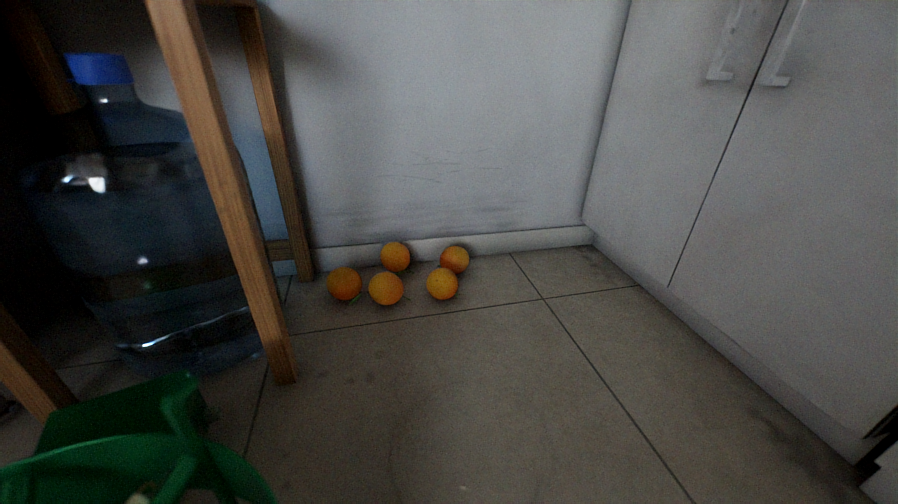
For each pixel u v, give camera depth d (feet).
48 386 1.660
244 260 1.580
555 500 1.561
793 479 1.694
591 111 2.977
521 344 2.382
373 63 2.369
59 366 2.041
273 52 2.193
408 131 2.652
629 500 1.576
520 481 1.623
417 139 2.700
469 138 2.807
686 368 2.271
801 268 1.709
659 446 1.804
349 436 1.766
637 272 3.082
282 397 1.938
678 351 2.400
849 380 1.574
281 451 1.685
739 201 1.964
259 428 1.779
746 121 1.888
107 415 1.410
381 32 2.294
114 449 1.154
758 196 1.866
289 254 2.757
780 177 1.758
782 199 1.759
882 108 1.392
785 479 1.692
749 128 1.876
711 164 2.102
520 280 3.046
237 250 1.549
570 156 3.139
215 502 1.488
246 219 1.494
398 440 1.761
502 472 1.653
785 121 1.714
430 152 2.778
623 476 1.665
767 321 1.884
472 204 3.113
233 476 1.208
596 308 2.762
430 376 2.112
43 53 1.813
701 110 2.130
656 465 1.718
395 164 2.750
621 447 1.789
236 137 2.368
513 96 2.735
